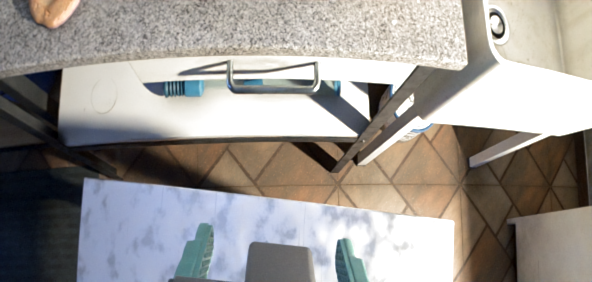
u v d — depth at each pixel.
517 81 0.565
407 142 1.395
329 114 0.901
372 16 0.466
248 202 0.520
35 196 1.083
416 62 0.493
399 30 0.474
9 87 0.614
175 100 0.822
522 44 0.890
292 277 0.159
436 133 1.424
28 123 0.594
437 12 0.488
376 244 0.558
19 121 0.567
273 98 0.873
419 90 0.797
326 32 0.452
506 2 0.886
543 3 0.918
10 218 1.055
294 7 0.444
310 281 0.159
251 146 1.270
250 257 0.165
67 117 0.760
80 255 0.463
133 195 0.485
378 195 1.361
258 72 0.544
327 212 0.544
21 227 1.065
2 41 0.356
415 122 0.898
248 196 0.521
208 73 0.528
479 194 1.455
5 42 0.357
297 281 0.157
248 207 0.520
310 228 0.538
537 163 1.531
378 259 0.558
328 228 0.543
